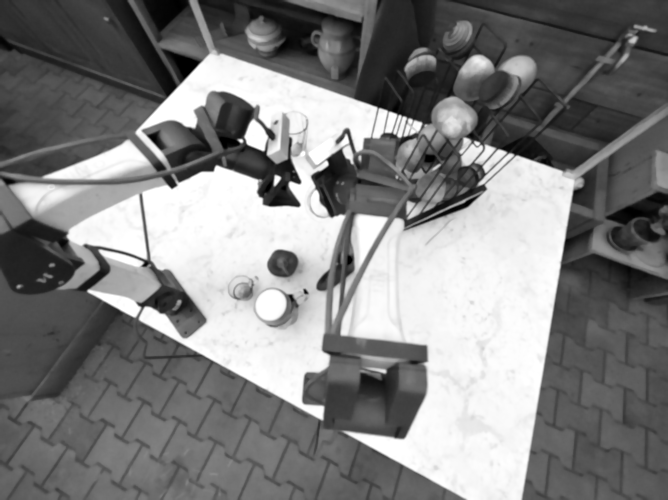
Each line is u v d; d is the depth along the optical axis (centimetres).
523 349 68.3
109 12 136.4
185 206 82.6
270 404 125.8
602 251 122.4
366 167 41.7
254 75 103.5
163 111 96.5
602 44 104.2
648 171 112.7
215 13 154.8
